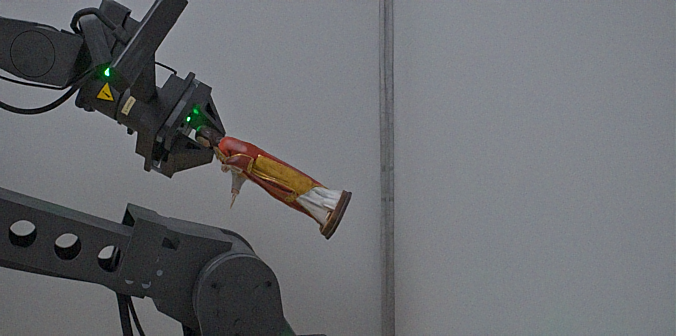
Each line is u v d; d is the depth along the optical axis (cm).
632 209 24.1
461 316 56.3
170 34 110.4
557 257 32.2
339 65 111.5
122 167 113.8
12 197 43.7
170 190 114.5
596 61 27.0
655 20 22.1
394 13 106.0
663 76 21.7
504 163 41.5
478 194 48.9
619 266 25.3
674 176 21.1
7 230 42.7
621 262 25.1
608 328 26.4
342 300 118.0
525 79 36.8
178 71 111.4
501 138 42.1
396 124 106.4
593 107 27.4
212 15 110.0
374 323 118.7
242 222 115.5
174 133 82.4
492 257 45.1
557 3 31.4
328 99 112.4
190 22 110.1
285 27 110.5
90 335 118.4
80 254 44.6
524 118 37.1
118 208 114.9
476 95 48.9
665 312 21.9
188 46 110.7
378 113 112.9
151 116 82.9
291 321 118.5
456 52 56.1
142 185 114.3
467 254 53.3
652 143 22.5
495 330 44.7
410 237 90.9
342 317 118.5
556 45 31.7
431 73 69.8
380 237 116.3
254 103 112.4
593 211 27.7
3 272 116.4
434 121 68.4
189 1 109.6
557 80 31.7
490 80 44.6
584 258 28.7
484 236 47.3
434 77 67.9
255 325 48.4
